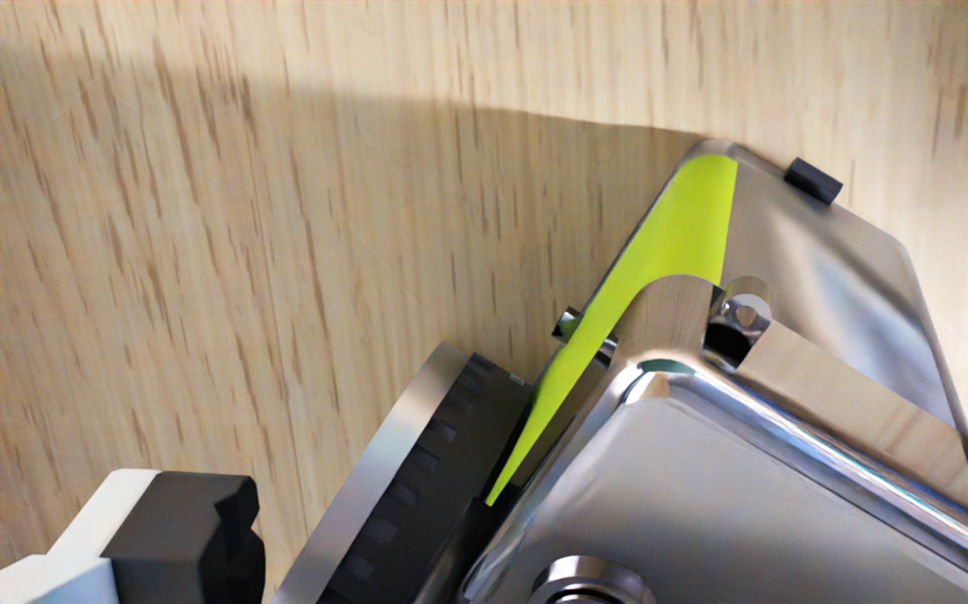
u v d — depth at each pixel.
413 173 0.132
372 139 0.132
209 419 0.159
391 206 0.135
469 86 0.126
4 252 0.157
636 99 0.120
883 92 0.112
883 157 0.115
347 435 0.152
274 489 0.160
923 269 0.119
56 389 0.165
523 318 0.136
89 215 0.150
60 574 0.089
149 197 0.146
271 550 0.166
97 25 0.137
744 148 0.119
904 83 0.112
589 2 0.118
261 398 0.154
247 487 0.105
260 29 0.131
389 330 0.143
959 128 0.112
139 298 0.153
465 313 0.138
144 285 0.152
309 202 0.138
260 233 0.143
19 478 0.176
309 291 0.144
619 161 0.124
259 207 0.141
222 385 0.155
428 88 0.127
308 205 0.139
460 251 0.135
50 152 0.147
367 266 0.140
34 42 0.141
